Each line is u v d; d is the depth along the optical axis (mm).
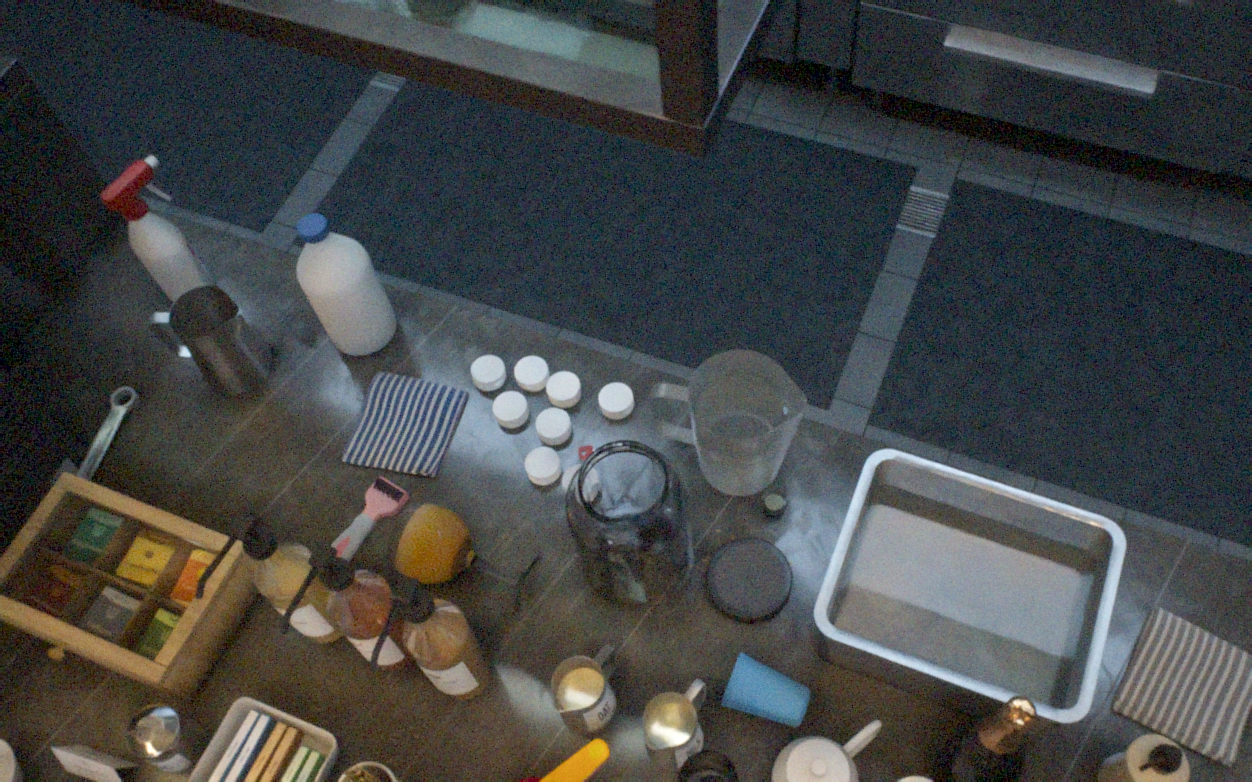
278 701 1493
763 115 3202
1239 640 1459
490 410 1698
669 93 717
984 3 2684
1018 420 2657
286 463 1673
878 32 2877
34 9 3599
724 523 1583
